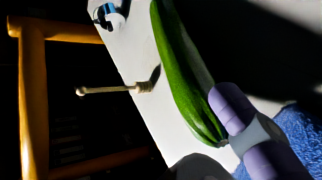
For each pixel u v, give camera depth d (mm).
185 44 183
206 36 208
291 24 141
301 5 136
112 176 1467
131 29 356
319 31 128
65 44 2418
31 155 605
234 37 180
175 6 221
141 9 323
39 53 661
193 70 162
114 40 426
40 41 689
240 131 92
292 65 141
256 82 164
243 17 172
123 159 1109
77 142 1653
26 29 679
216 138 138
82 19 2312
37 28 703
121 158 1105
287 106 136
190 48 180
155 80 294
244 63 173
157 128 293
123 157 1113
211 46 203
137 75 341
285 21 144
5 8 1797
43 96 617
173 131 260
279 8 148
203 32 212
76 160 1511
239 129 92
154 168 1646
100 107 2007
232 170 186
